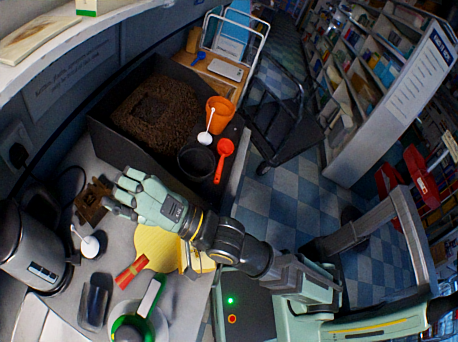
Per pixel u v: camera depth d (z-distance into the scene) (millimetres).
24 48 148
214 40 1722
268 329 943
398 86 1203
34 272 235
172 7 834
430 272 314
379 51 1778
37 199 416
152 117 626
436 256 1501
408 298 382
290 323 586
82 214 443
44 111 370
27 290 281
